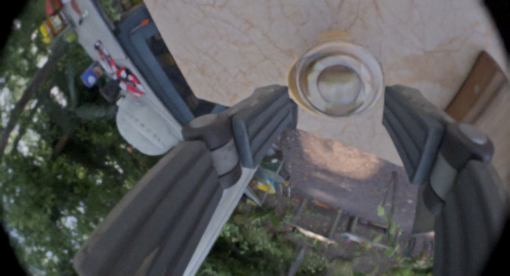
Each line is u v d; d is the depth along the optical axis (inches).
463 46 2.10
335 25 4.82
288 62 7.37
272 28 6.22
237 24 6.78
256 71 8.90
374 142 8.38
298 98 5.56
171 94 21.80
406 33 3.45
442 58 3.04
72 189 105.67
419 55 3.65
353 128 8.54
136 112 21.30
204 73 11.38
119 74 15.36
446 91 3.66
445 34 2.41
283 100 2.36
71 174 100.44
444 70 3.25
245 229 223.88
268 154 68.06
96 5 8.63
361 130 8.29
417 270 158.06
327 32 4.93
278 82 8.80
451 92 3.50
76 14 10.07
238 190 7.85
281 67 7.83
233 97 12.21
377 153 8.91
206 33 8.04
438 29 2.50
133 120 22.31
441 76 3.48
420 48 3.45
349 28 4.62
